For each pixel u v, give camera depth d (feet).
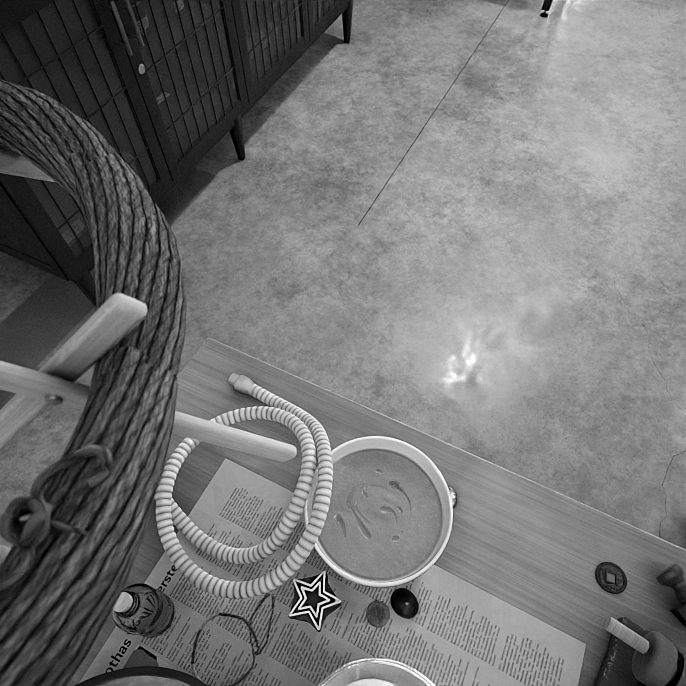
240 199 6.967
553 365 5.543
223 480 2.018
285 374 2.270
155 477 0.635
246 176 7.211
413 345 5.697
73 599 0.530
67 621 0.526
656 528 4.649
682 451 5.024
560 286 6.113
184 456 1.911
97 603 0.549
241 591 1.664
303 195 6.997
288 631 1.743
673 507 4.745
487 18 9.351
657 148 7.400
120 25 4.538
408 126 7.763
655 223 6.631
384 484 1.851
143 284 0.729
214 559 1.865
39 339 5.793
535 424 5.183
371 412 2.168
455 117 7.862
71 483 0.575
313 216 6.783
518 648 1.712
